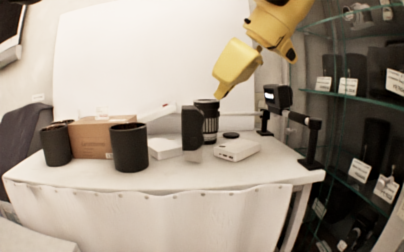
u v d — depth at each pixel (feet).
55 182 1.115
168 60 2.298
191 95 2.387
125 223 1.197
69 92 2.229
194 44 2.294
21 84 2.184
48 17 1.999
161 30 2.229
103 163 1.502
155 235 1.151
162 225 1.129
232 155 1.543
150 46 2.250
